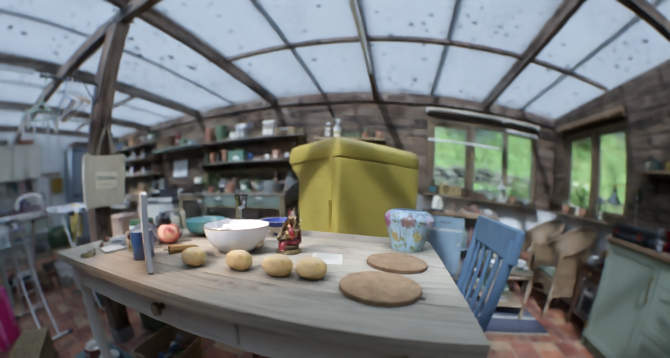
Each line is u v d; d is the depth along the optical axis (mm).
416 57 1853
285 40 1738
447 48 1594
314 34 1651
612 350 913
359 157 1557
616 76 848
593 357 1112
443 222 2547
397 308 479
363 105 2870
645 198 913
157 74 2008
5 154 1662
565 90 1501
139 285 520
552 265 2070
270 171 3342
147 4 753
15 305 1235
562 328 1580
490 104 2262
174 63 1870
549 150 2339
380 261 751
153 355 1223
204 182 3698
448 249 2634
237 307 454
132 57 1534
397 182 1795
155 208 3269
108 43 818
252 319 441
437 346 364
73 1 517
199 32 1451
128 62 1591
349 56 1998
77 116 2260
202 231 1012
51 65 1000
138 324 1553
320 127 3072
